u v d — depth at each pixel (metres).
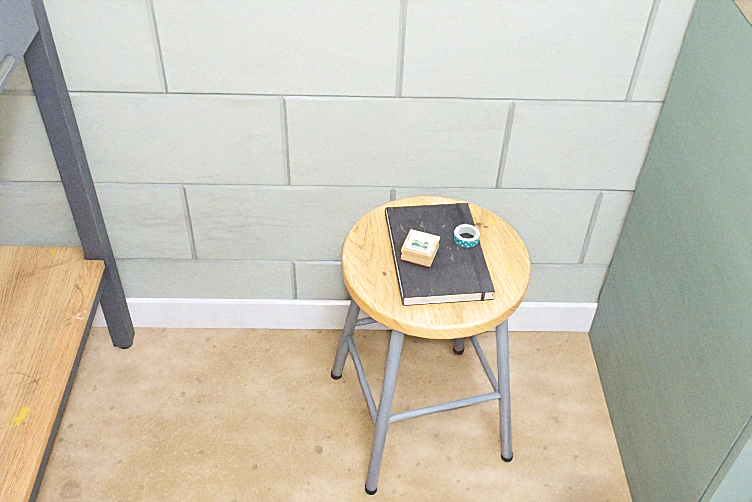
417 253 1.269
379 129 1.447
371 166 1.505
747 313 1.089
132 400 1.659
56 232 1.613
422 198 1.441
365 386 1.502
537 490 1.536
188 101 1.401
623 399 1.580
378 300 1.258
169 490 1.514
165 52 1.334
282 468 1.555
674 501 1.326
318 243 1.642
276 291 1.741
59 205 1.563
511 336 1.813
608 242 1.649
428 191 1.549
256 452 1.579
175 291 1.737
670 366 1.349
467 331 1.234
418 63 1.354
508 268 1.318
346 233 1.624
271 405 1.660
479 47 1.334
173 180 1.523
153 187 1.535
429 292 1.246
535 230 1.624
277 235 1.625
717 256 1.181
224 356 1.749
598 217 1.601
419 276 1.271
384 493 1.522
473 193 1.554
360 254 1.332
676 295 1.328
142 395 1.669
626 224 1.575
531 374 1.737
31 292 1.492
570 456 1.592
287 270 1.696
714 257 1.191
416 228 1.352
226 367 1.727
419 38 1.321
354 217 1.594
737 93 1.125
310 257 1.670
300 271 1.699
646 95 1.403
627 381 1.558
